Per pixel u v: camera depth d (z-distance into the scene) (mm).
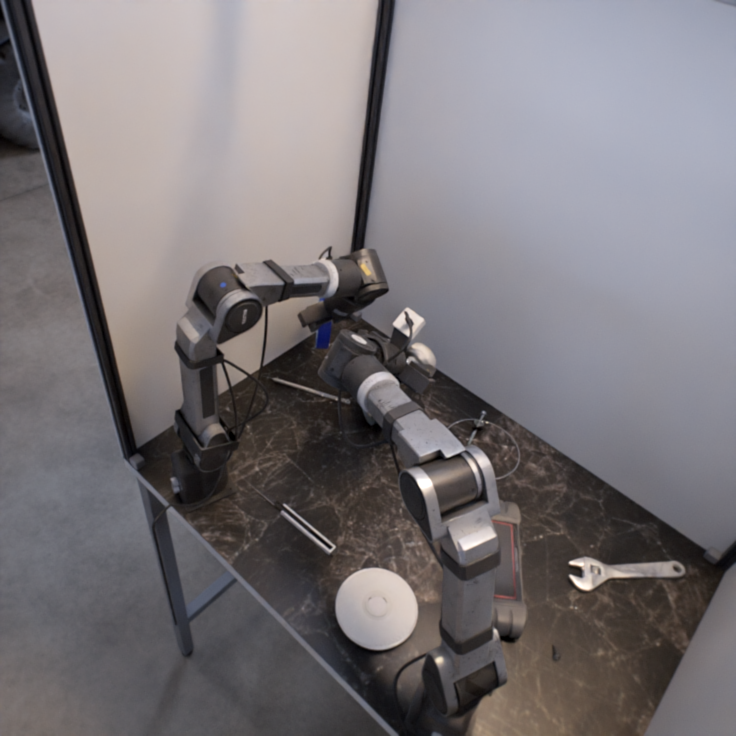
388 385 833
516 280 1134
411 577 1048
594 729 913
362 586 1010
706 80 791
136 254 929
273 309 1266
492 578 733
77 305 2734
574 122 927
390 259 1326
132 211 883
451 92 1040
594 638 1006
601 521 1159
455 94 1037
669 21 787
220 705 1704
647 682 966
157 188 894
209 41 831
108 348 959
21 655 1743
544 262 1077
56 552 1957
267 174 1047
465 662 783
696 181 855
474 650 781
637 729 918
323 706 1727
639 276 974
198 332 871
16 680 1699
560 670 966
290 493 1138
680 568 1101
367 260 1009
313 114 1054
